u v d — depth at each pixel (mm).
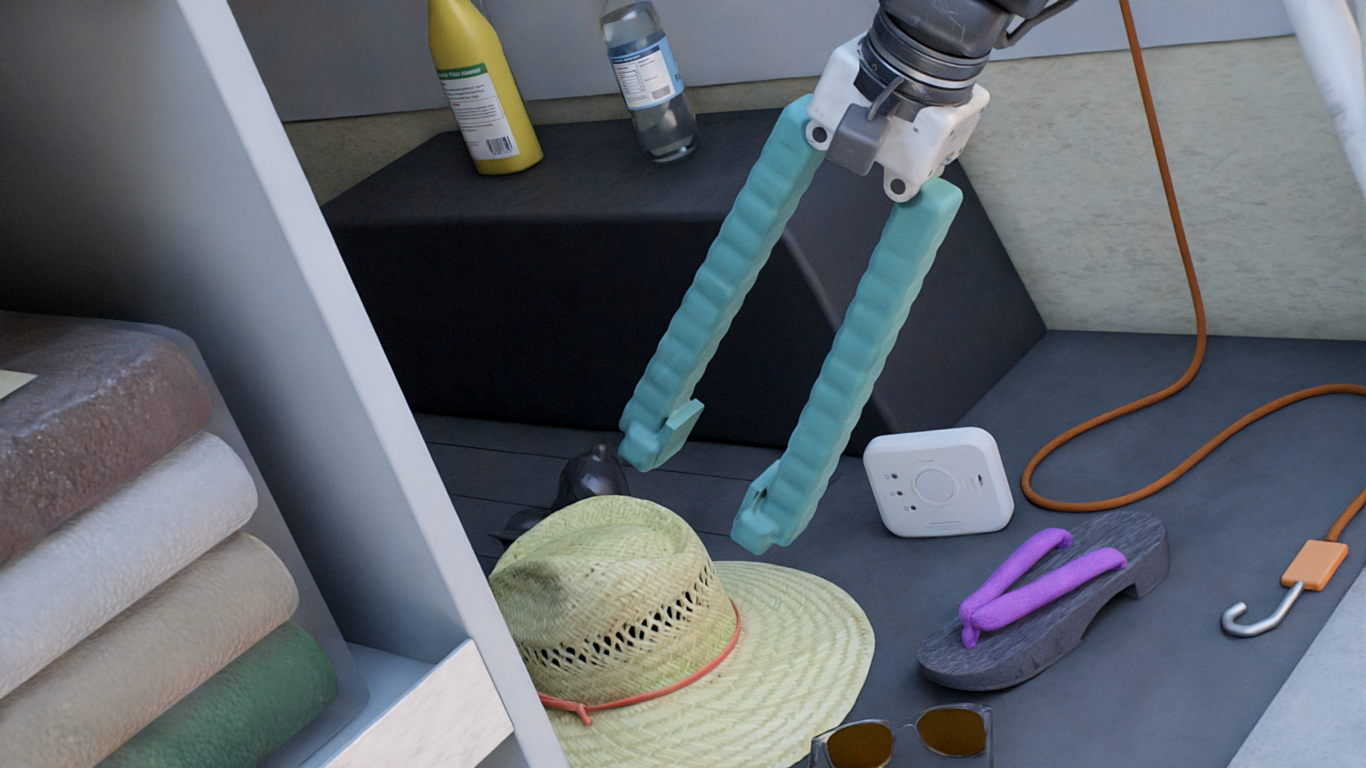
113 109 756
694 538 1468
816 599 1554
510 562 1511
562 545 1479
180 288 803
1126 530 1453
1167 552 1436
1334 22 401
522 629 1466
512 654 822
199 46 690
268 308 763
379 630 859
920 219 985
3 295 930
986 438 1539
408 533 790
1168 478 1547
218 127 711
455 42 2004
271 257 739
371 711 821
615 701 1440
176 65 707
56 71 770
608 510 1501
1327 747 1198
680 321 1104
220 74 696
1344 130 401
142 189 777
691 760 1396
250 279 759
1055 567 1441
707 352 1121
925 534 1601
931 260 1020
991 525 1571
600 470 1722
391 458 766
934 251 1017
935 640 1412
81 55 749
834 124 975
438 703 791
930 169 961
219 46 695
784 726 1406
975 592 1401
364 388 754
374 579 834
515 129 2041
